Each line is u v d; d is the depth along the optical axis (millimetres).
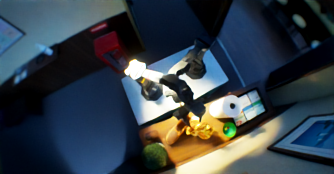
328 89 577
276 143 483
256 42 2061
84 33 1246
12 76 1133
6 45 777
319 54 943
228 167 529
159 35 2165
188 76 1097
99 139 1725
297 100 879
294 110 757
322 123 377
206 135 877
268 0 2399
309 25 1837
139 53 2082
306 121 489
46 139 1733
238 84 1862
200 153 894
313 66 1059
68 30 1105
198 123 884
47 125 1804
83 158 1646
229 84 1869
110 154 1661
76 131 1765
